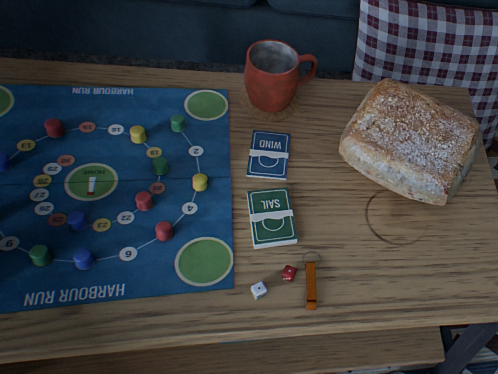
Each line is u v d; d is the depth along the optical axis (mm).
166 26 1302
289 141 929
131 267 753
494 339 1284
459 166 859
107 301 723
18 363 913
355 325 783
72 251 748
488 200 963
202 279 764
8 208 762
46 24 1257
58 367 921
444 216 921
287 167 904
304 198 878
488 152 1617
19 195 776
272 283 786
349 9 1312
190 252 782
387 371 1185
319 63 1461
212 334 730
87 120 866
